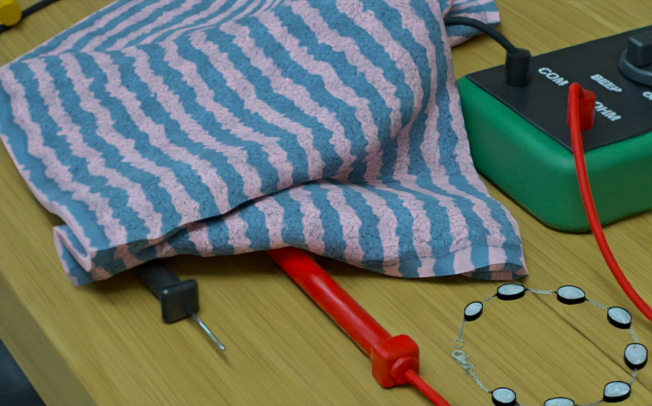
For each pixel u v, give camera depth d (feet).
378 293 1.901
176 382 1.754
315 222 1.873
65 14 2.524
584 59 2.166
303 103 1.991
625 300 1.897
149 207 1.840
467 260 1.890
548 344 1.824
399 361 1.731
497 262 1.890
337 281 1.920
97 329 1.832
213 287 1.906
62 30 2.476
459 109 2.085
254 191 1.878
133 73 2.115
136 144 2.009
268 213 1.871
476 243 1.899
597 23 2.520
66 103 2.092
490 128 2.055
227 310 1.868
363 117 1.960
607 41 2.214
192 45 2.128
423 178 2.055
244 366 1.781
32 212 2.037
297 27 2.065
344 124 1.950
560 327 1.851
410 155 2.061
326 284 1.846
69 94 2.103
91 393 1.738
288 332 1.834
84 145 2.026
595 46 2.200
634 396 1.747
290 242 1.872
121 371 1.768
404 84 1.992
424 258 1.898
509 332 1.841
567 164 1.958
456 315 1.867
